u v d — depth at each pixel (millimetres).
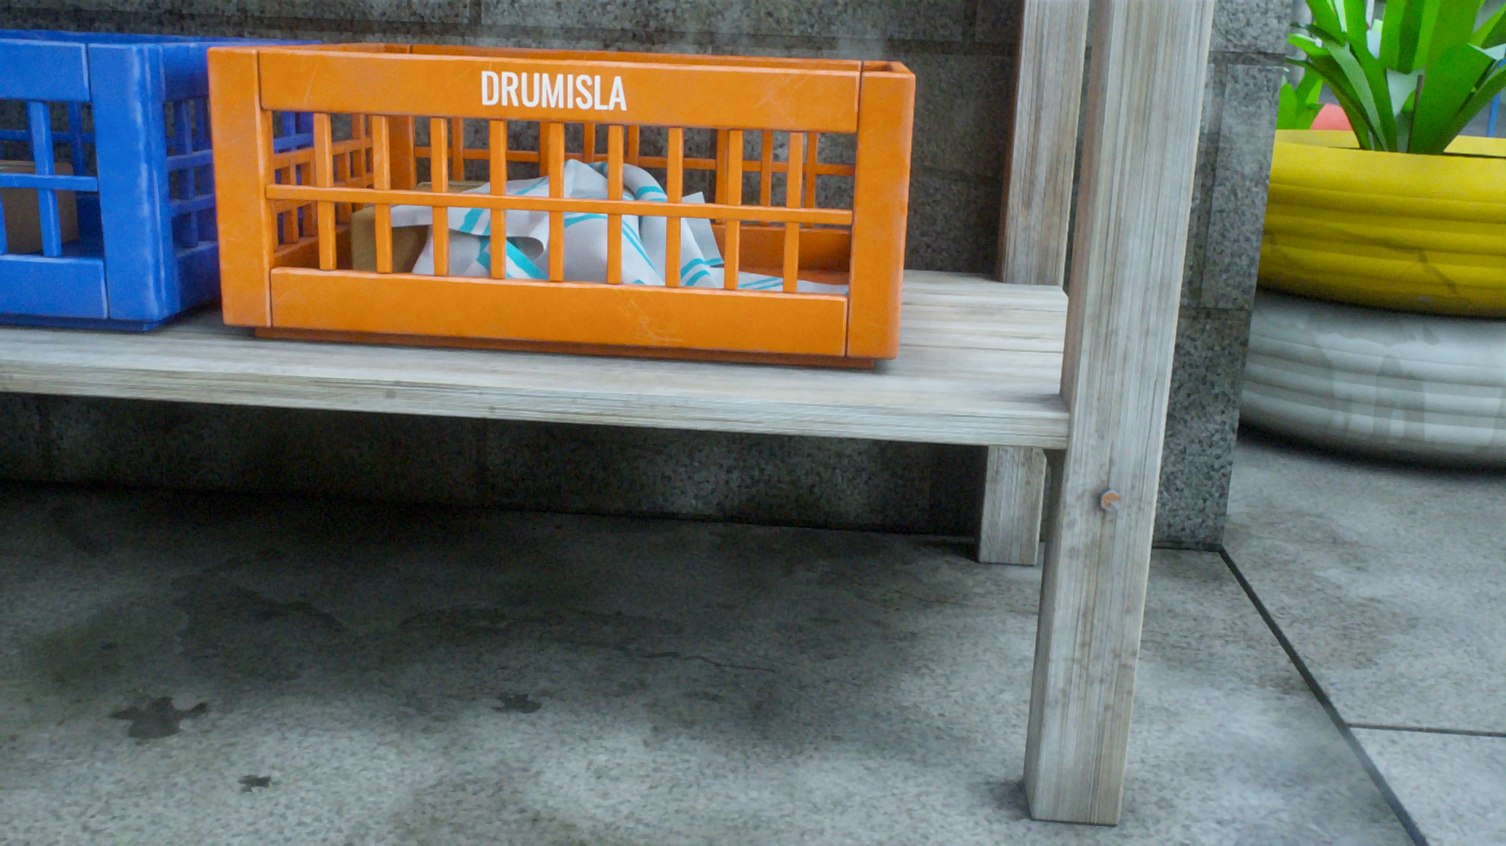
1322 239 1529
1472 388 1493
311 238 978
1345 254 1516
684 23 1210
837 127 809
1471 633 1127
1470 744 946
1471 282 1465
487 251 855
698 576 1187
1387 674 1048
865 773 882
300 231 1089
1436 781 897
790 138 815
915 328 982
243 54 824
